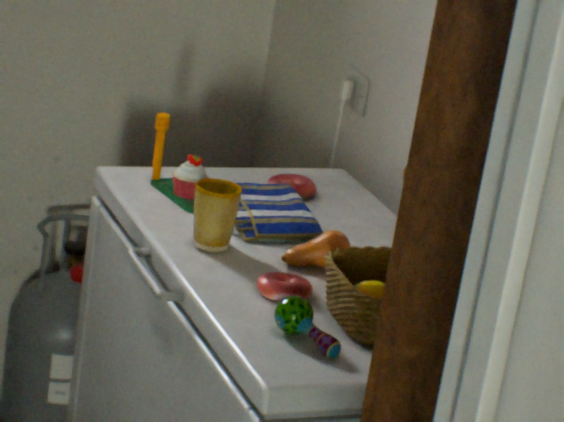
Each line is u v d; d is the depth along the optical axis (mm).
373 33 3330
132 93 3754
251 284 2683
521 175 856
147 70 3747
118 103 3751
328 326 2571
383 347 1266
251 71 3848
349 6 3434
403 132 3208
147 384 2821
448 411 953
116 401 2987
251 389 2380
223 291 2639
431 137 1189
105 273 3049
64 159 3753
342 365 2444
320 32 3570
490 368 889
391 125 3256
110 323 3020
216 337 2512
